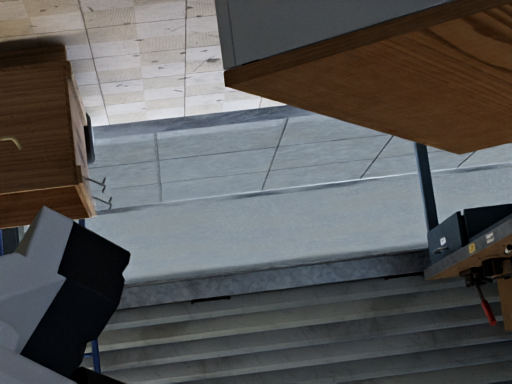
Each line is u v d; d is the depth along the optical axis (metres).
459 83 1.585
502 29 1.360
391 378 4.563
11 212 4.146
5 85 3.604
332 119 5.194
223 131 5.153
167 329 4.540
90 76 4.073
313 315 4.583
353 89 1.543
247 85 1.456
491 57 1.475
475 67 1.513
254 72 1.430
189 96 4.503
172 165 5.720
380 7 1.347
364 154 6.067
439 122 1.810
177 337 4.540
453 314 4.617
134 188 6.170
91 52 3.810
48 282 0.154
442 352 4.591
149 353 4.520
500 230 3.400
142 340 4.527
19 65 3.679
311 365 4.563
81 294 0.159
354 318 4.603
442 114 1.758
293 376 4.537
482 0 1.283
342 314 4.591
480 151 6.397
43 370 0.126
